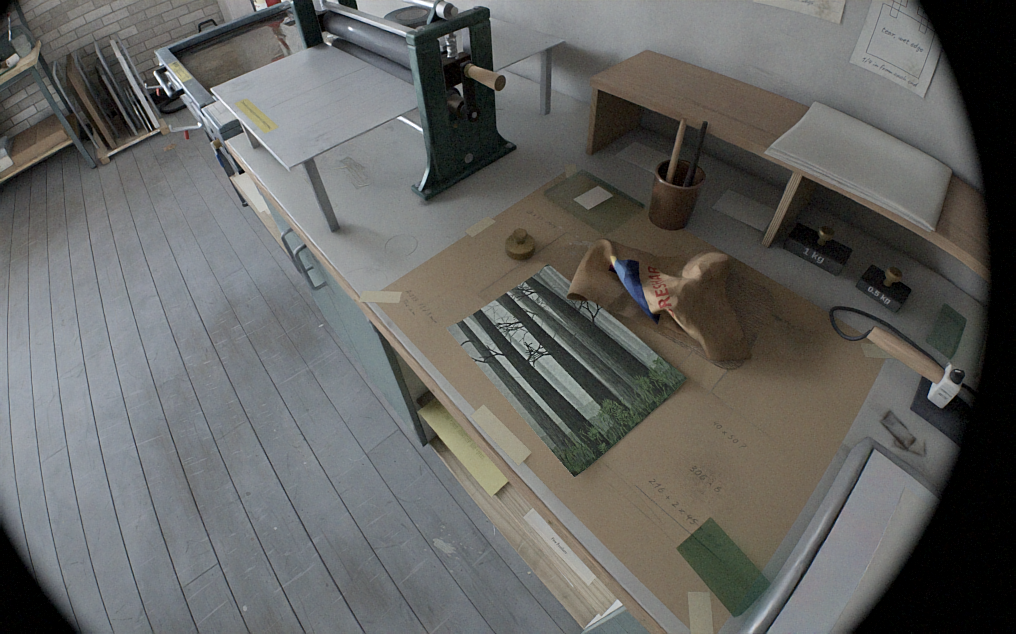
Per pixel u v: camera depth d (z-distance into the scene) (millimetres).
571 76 1154
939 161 588
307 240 890
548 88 1075
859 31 615
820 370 592
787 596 390
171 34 3564
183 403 1701
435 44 768
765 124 704
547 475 545
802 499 485
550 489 533
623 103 959
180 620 1181
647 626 441
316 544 1322
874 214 738
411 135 1120
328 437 1559
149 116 3199
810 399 566
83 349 1936
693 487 514
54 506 1429
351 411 1620
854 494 442
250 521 1386
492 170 985
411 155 1058
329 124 840
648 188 892
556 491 531
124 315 2058
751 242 768
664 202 767
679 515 495
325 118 859
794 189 666
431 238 856
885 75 615
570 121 1092
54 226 2670
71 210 2772
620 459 548
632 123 1026
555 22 1100
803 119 690
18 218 2815
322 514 1382
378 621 1168
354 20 1029
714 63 845
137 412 1687
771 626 374
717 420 565
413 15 1119
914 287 662
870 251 724
